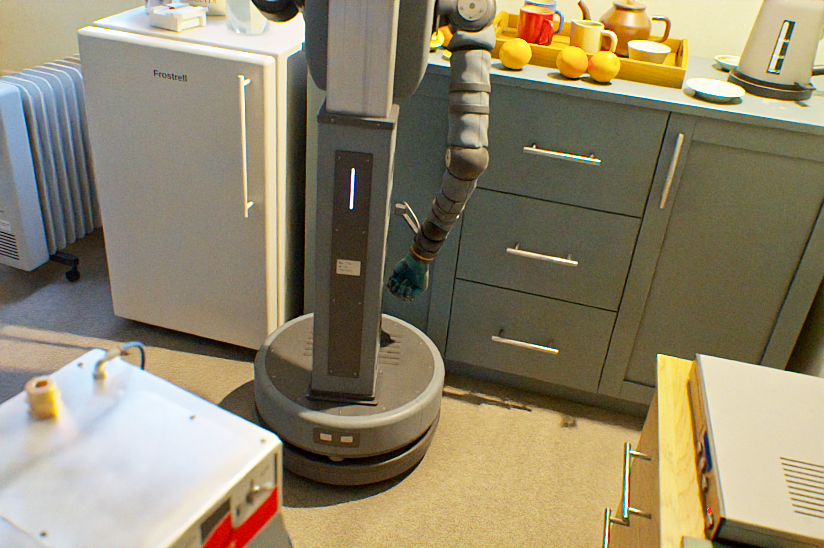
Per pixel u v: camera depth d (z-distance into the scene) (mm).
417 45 1383
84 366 747
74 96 2224
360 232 1456
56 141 2217
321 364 1621
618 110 1643
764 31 1654
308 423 1617
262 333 2044
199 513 606
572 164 1726
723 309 1804
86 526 584
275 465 689
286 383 1696
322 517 1659
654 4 1938
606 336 1911
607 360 1943
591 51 1733
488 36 1412
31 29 2447
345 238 1464
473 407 2017
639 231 1762
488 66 1434
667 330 1868
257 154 1789
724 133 1608
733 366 1237
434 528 1660
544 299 1907
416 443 1744
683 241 1751
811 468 1045
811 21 1610
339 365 1617
